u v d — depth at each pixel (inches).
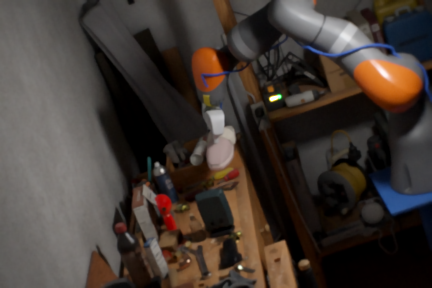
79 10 155.09
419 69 109.45
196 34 160.75
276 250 107.83
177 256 113.51
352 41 109.38
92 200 118.81
